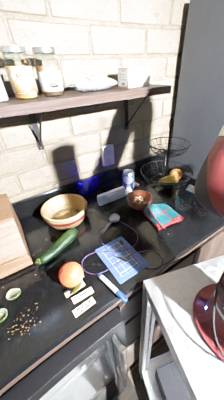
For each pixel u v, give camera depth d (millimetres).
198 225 867
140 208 936
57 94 671
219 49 874
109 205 1022
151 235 830
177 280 620
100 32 798
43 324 560
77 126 921
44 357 529
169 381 944
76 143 959
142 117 1114
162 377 955
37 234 866
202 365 449
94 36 791
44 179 950
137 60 941
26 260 692
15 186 887
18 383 510
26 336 539
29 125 805
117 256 743
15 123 776
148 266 703
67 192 1033
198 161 1168
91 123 955
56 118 853
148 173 1302
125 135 1105
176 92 1173
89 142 997
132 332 849
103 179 1132
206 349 472
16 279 684
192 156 1192
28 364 500
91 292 630
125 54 898
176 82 1138
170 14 936
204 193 469
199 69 972
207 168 471
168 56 1031
